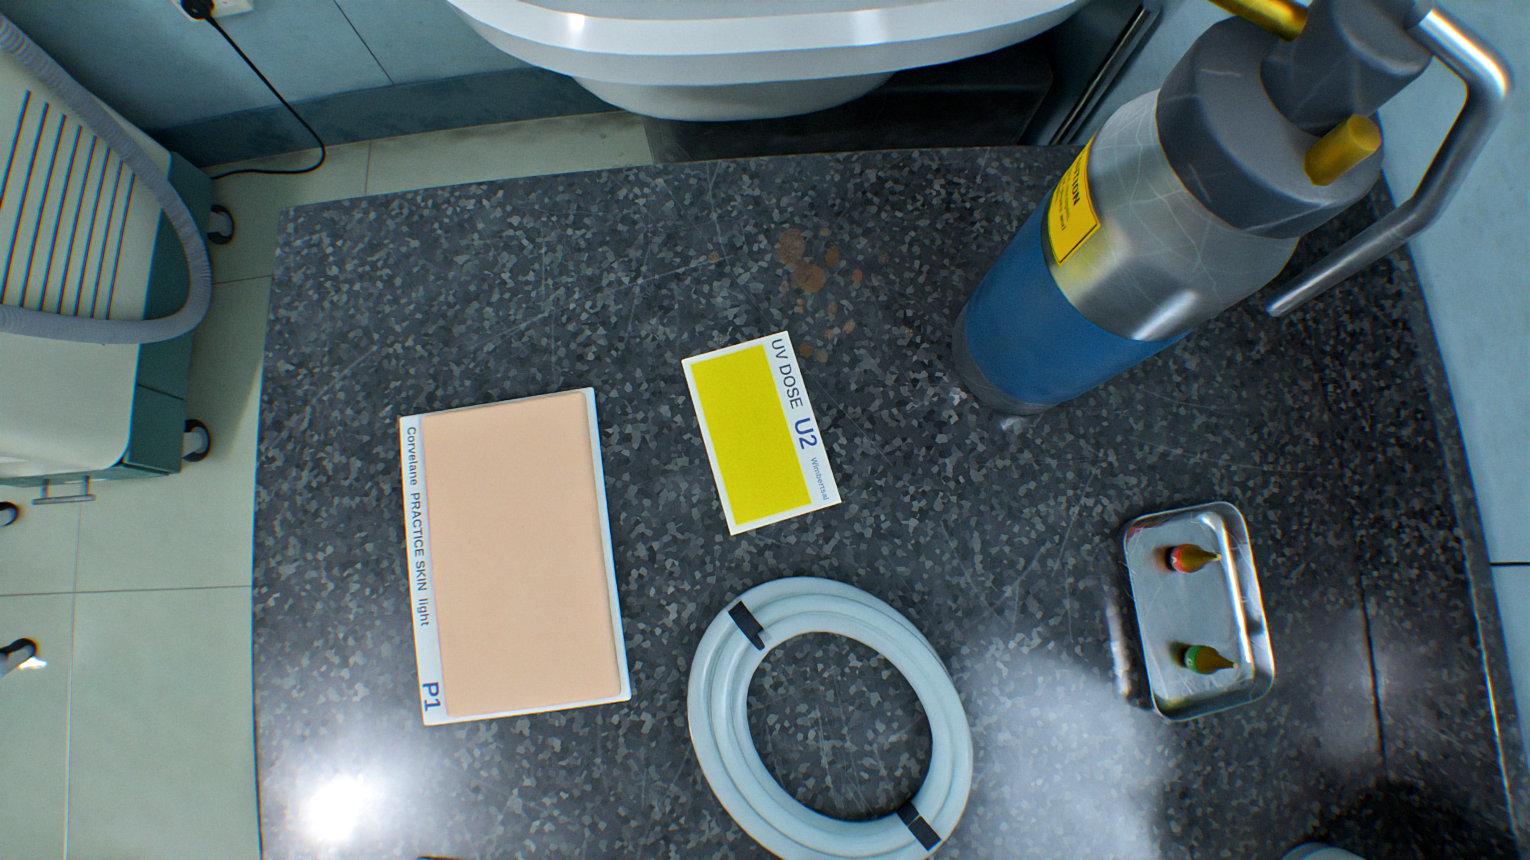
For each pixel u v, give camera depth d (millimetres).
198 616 1116
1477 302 277
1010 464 342
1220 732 316
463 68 1179
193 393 1202
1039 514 337
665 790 305
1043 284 237
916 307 359
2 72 748
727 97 492
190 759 1061
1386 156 318
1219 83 149
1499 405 270
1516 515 264
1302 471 346
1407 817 296
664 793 305
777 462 338
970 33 386
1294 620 329
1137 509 339
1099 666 322
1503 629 271
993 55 607
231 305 1242
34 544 1128
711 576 327
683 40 371
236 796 1052
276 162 1311
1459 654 271
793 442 341
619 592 324
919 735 314
